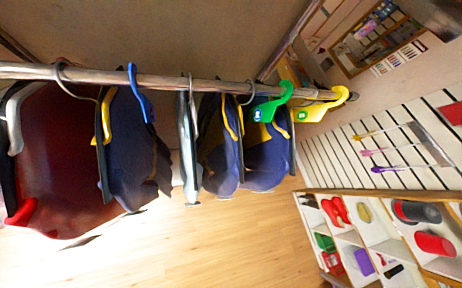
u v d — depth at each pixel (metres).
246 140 0.537
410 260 0.974
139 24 0.391
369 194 1.161
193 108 0.282
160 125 1.036
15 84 0.220
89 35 0.401
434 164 0.974
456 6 0.192
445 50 0.950
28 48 0.414
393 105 1.199
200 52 0.498
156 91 0.668
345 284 1.373
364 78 1.367
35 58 0.440
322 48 1.636
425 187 1.064
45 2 0.324
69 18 0.358
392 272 1.136
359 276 1.351
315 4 0.379
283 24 0.440
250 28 0.439
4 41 0.371
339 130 1.601
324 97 0.294
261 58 0.558
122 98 0.319
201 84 0.212
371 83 1.322
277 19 0.424
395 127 1.132
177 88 0.209
